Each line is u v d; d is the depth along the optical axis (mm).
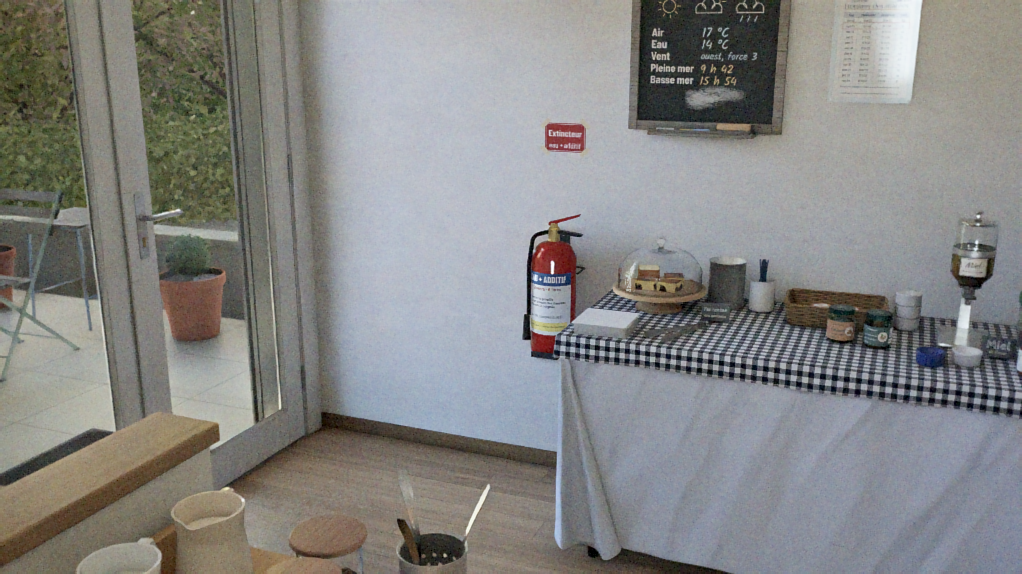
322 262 3830
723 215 3165
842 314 2704
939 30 2789
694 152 3151
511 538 3127
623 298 3194
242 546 1214
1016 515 2448
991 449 2429
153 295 3035
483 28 3325
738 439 2682
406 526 1091
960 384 2415
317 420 3970
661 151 3192
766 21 2955
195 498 1242
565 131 3302
